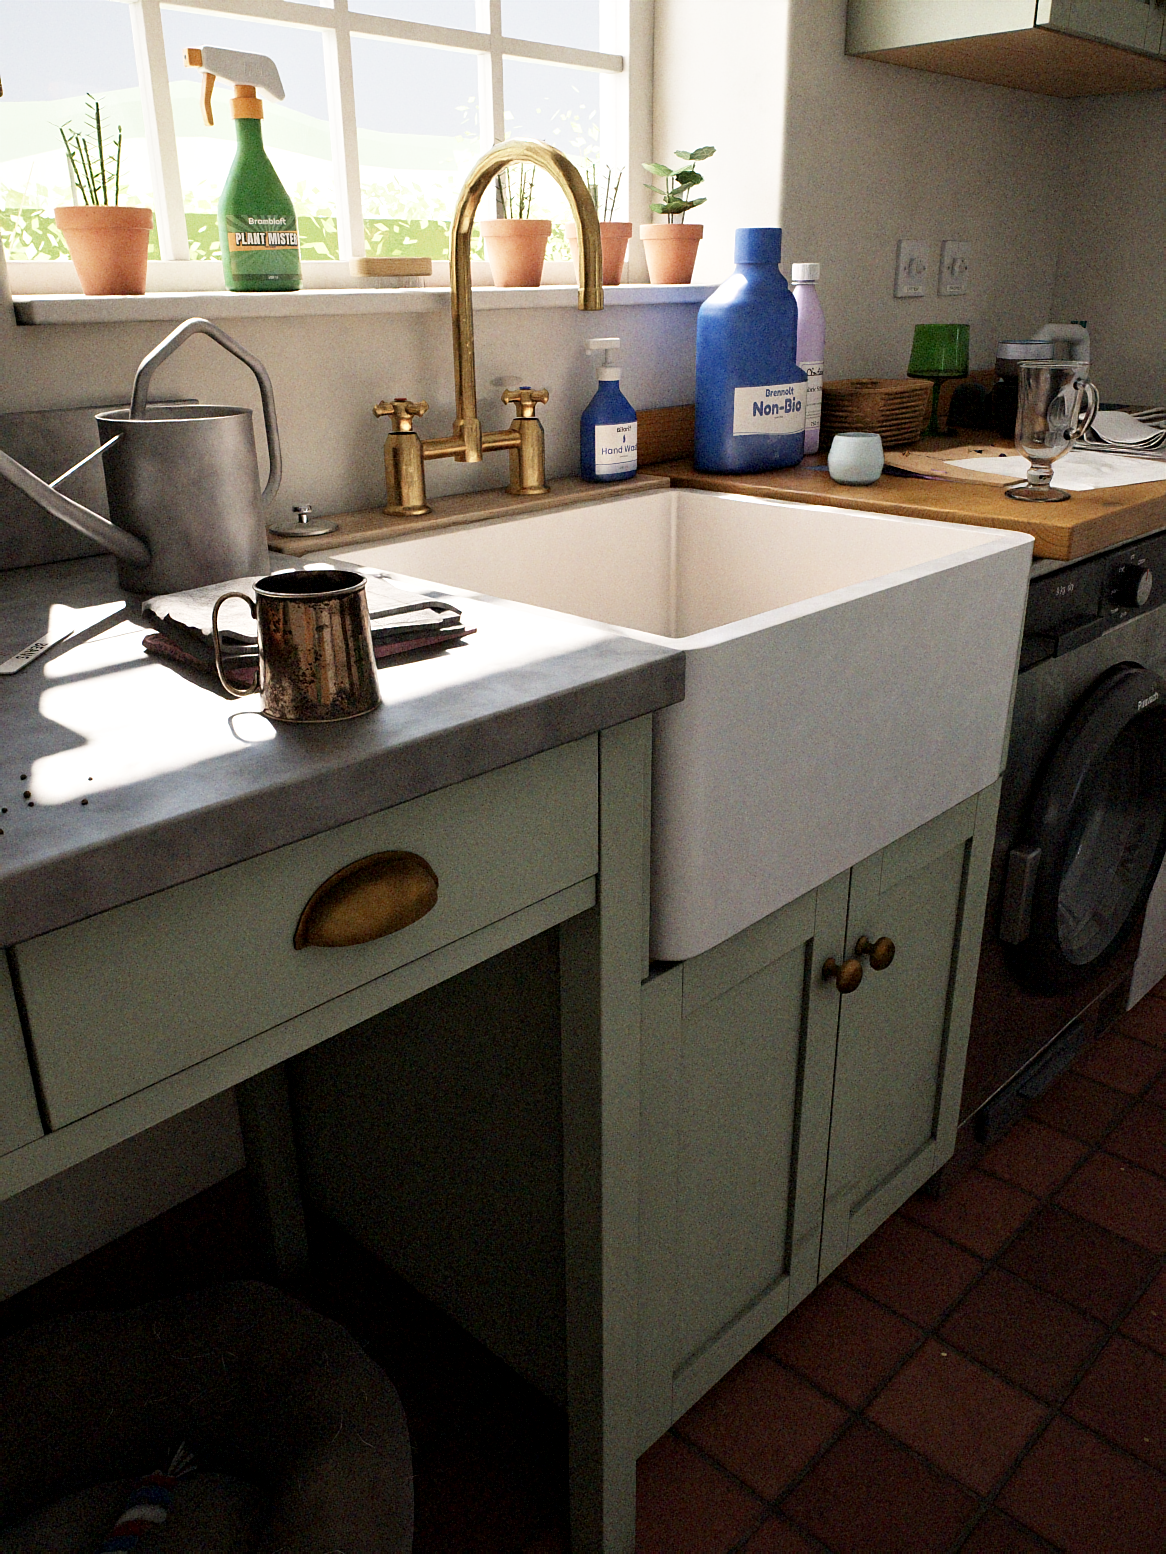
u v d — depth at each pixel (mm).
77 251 1171
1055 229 2331
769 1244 1269
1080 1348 1412
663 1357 1152
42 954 588
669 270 1733
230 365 1213
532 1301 1205
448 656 829
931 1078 1466
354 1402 1130
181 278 1399
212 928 653
